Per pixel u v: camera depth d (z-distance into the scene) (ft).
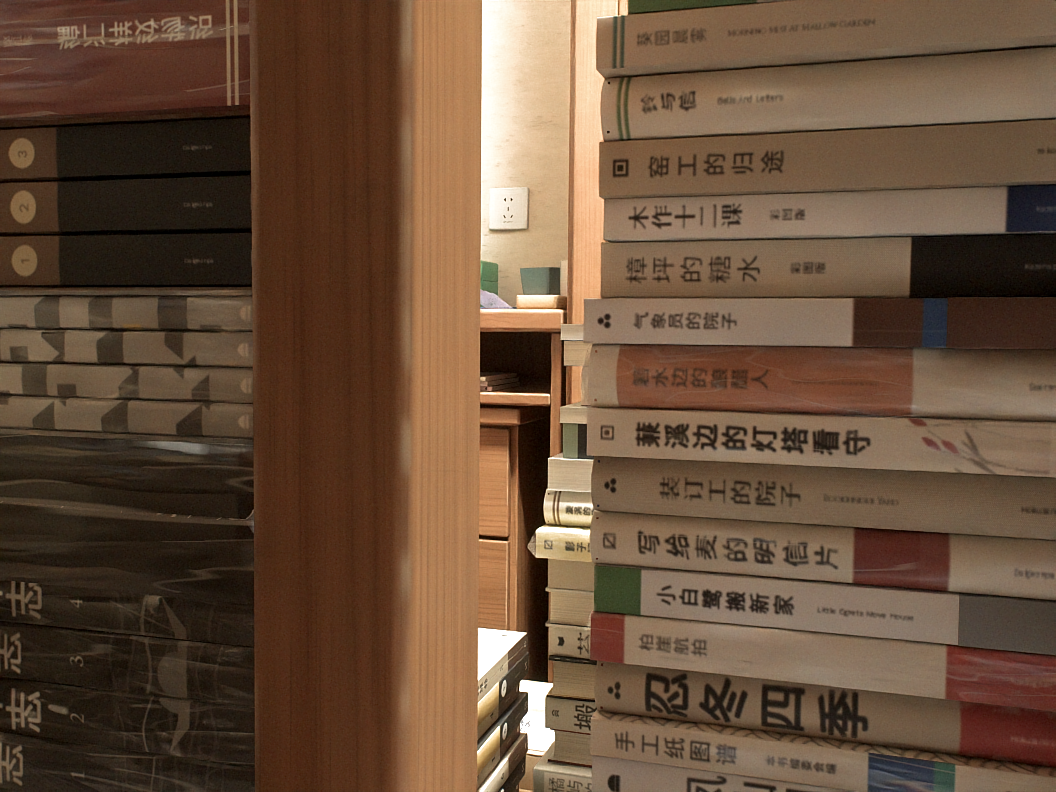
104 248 1.603
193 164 1.551
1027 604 1.535
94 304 1.565
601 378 1.650
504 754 2.805
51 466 1.597
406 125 1.062
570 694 2.761
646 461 1.684
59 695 1.736
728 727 1.714
